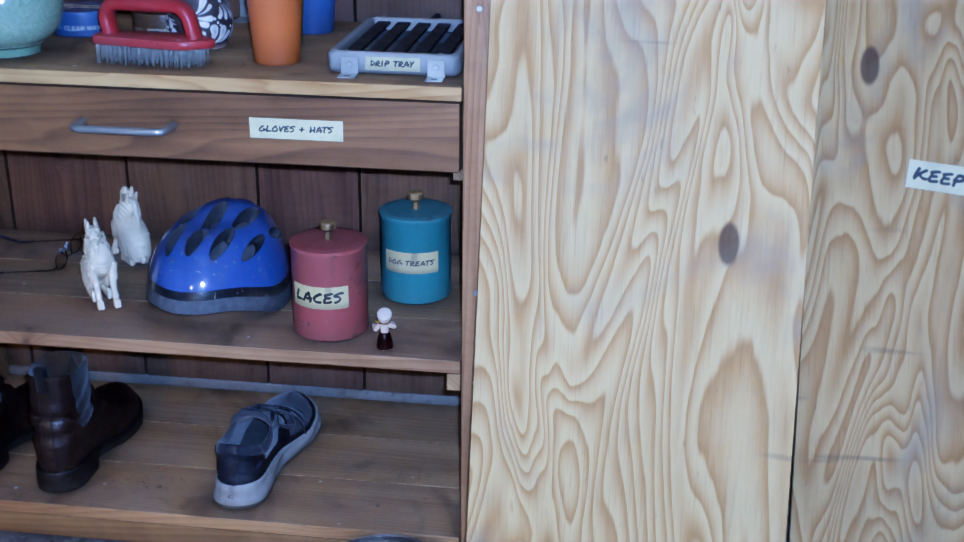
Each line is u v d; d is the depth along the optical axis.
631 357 1.477
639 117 1.446
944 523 1.598
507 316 1.489
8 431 1.934
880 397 1.607
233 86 1.551
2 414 1.910
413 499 1.850
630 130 1.448
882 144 1.608
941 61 1.600
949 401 1.598
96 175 2.059
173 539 1.823
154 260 1.757
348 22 1.899
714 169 1.442
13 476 1.895
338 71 1.577
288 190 2.025
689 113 1.438
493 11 1.452
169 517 1.807
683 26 1.429
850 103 1.612
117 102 1.584
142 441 1.999
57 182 2.072
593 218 1.464
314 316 1.692
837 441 1.613
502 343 1.493
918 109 1.603
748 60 1.424
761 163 1.435
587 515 1.503
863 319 1.610
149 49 1.623
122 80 1.566
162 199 2.059
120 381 2.199
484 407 1.504
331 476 1.907
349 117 1.553
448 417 2.086
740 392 1.466
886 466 1.606
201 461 1.943
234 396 2.146
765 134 1.431
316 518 1.799
